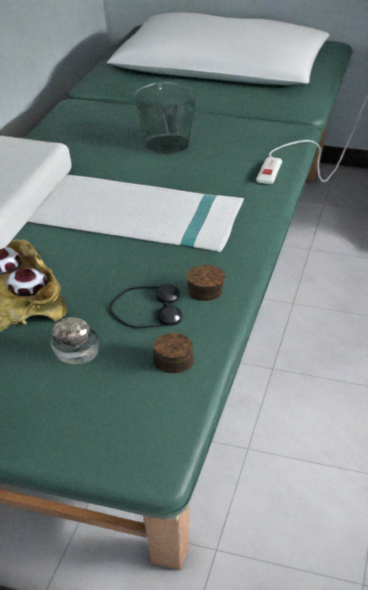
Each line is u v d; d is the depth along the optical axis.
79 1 2.079
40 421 1.023
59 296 1.156
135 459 0.973
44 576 1.407
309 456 1.618
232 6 2.149
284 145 1.611
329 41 2.089
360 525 1.485
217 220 1.384
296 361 1.843
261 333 1.923
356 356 1.854
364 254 2.181
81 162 1.572
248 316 1.197
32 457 0.980
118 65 1.890
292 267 2.136
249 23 1.940
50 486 0.961
